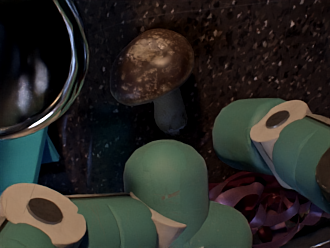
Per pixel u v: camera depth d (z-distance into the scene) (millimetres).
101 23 222
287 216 276
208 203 122
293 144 109
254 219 265
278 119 122
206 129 267
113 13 219
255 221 266
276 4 220
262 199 289
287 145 111
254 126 127
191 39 230
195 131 268
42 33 97
